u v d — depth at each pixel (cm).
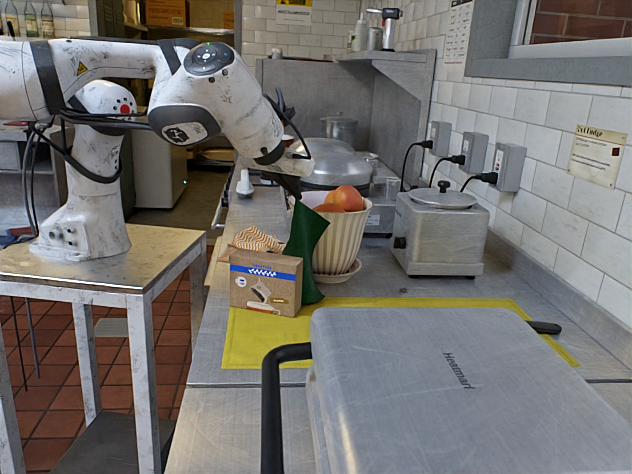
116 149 111.0
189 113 72.3
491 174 125.6
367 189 143.4
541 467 41.1
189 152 623.4
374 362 54.5
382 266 122.3
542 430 45.5
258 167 90.1
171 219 445.3
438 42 185.6
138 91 589.1
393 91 234.0
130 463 134.1
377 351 56.7
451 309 68.0
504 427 45.6
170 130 74.7
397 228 123.1
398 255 121.7
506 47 153.4
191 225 432.5
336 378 51.6
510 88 130.7
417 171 201.1
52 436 186.0
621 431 46.0
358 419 45.5
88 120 75.2
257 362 79.7
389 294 107.2
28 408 199.7
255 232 130.7
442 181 117.0
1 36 306.7
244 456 60.6
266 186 201.2
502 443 43.6
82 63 75.8
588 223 98.5
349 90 279.3
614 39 107.3
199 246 133.1
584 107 100.3
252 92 72.8
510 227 129.1
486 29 151.1
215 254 137.2
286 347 63.7
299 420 67.4
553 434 45.1
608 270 92.4
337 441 43.8
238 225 146.5
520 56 146.5
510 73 129.3
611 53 108.1
